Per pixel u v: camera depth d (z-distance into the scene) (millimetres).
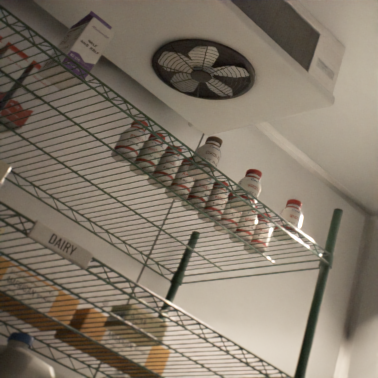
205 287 2436
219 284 2488
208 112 2484
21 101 1887
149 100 2560
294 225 2017
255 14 2213
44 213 2084
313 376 2669
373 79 2643
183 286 2367
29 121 2159
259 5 2247
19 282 1760
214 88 2367
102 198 2255
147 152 1907
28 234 1355
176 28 2197
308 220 2986
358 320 2926
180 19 2164
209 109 2470
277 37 2261
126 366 1929
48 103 1734
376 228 3259
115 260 2207
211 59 2262
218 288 2478
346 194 3245
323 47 2428
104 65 2463
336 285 2967
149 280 2274
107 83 2443
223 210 2032
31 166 2109
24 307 1750
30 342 1393
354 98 2743
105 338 1880
